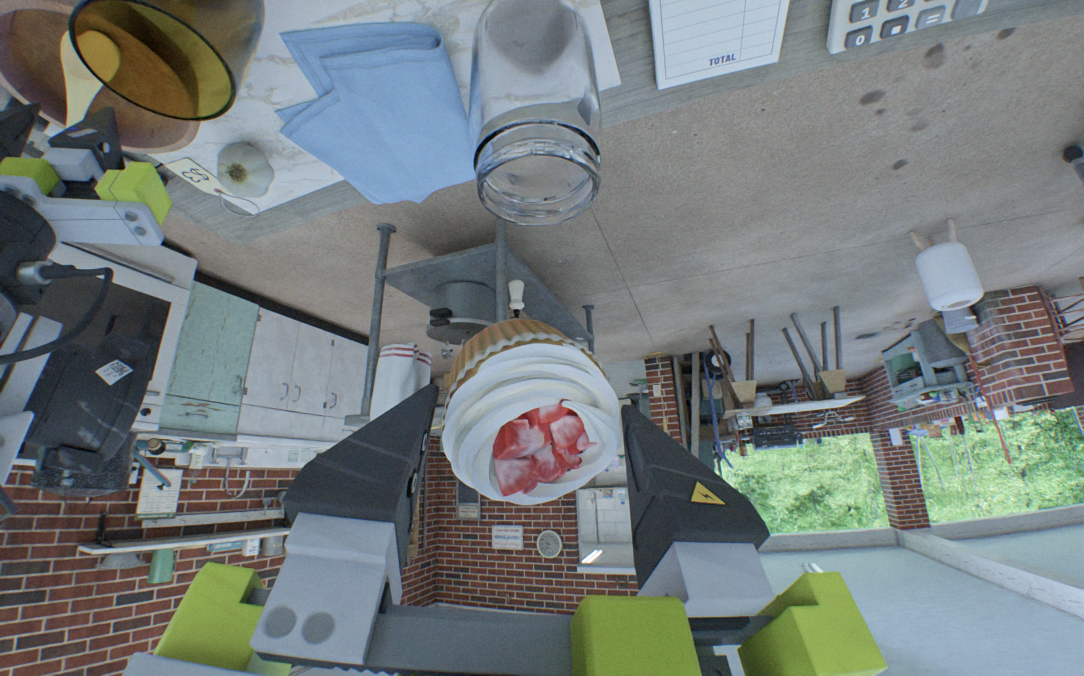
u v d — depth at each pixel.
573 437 0.137
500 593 4.186
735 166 1.591
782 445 6.079
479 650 0.082
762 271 2.504
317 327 2.967
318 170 0.389
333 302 2.716
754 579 0.095
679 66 0.289
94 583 1.838
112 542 1.963
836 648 0.083
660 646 0.076
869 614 3.266
